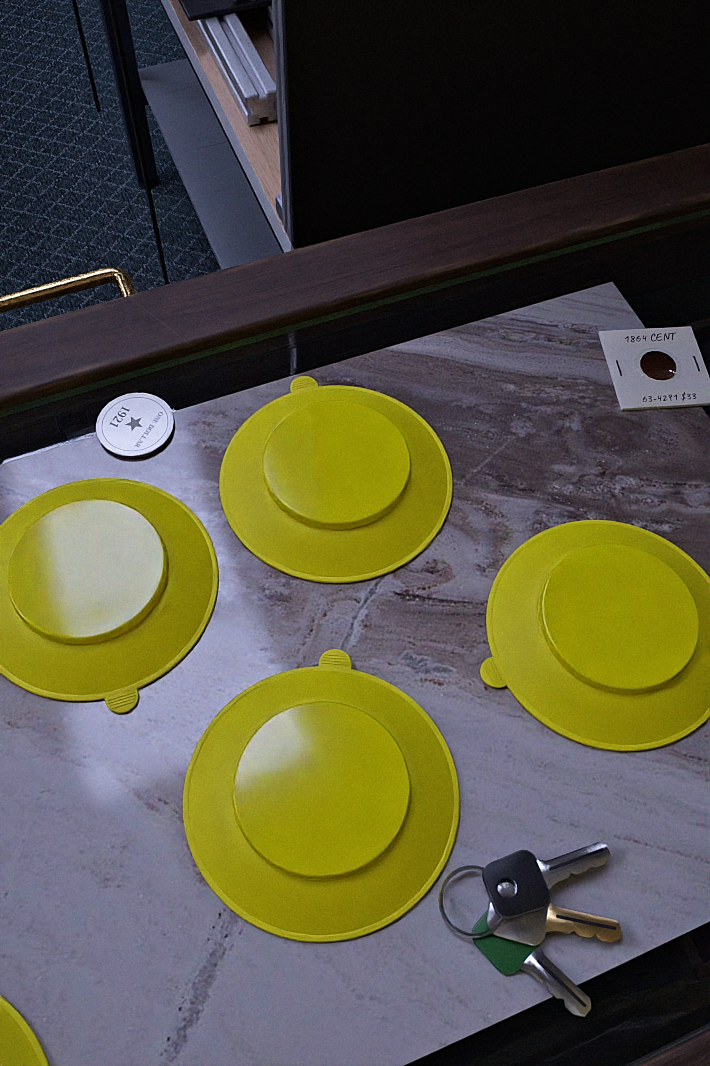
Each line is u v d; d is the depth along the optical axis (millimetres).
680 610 405
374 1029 339
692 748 393
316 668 404
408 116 669
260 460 443
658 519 447
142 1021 338
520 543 439
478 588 427
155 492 444
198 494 447
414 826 364
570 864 362
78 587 402
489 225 531
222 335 488
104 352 478
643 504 451
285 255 515
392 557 429
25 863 363
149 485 446
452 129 694
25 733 389
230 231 1456
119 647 397
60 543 412
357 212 729
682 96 751
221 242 1444
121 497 433
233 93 818
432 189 737
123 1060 331
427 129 685
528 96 693
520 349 496
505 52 652
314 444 441
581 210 539
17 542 412
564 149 754
